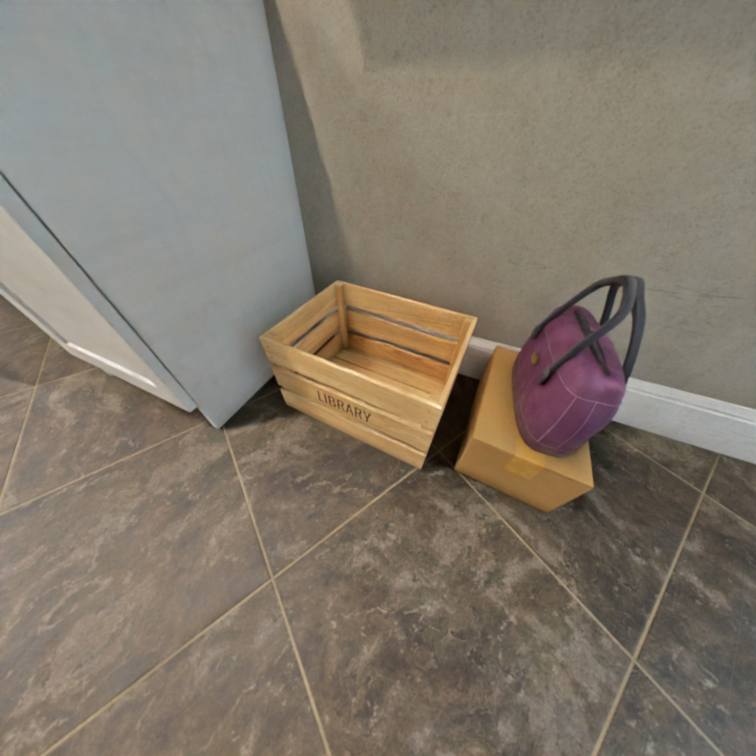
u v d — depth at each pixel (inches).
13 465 22.04
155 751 12.35
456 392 29.01
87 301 13.89
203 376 21.66
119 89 12.52
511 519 19.87
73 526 18.92
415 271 25.44
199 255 18.36
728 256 16.18
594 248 18.62
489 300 24.32
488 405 20.49
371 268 27.25
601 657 14.83
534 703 13.60
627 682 14.18
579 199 17.25
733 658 14.91
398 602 16.33
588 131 15.18
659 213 16.18
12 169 10.52
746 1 11.06
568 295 21.31
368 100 18.33
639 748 12.69
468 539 18.86
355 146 20.52
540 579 17.30
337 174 22.46
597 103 14.39
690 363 20.94
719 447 23.96
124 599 16.16
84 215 12.72
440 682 14.04
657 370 22.32
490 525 19.55
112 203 13.50
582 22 12.95
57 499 20.20
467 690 13.87
